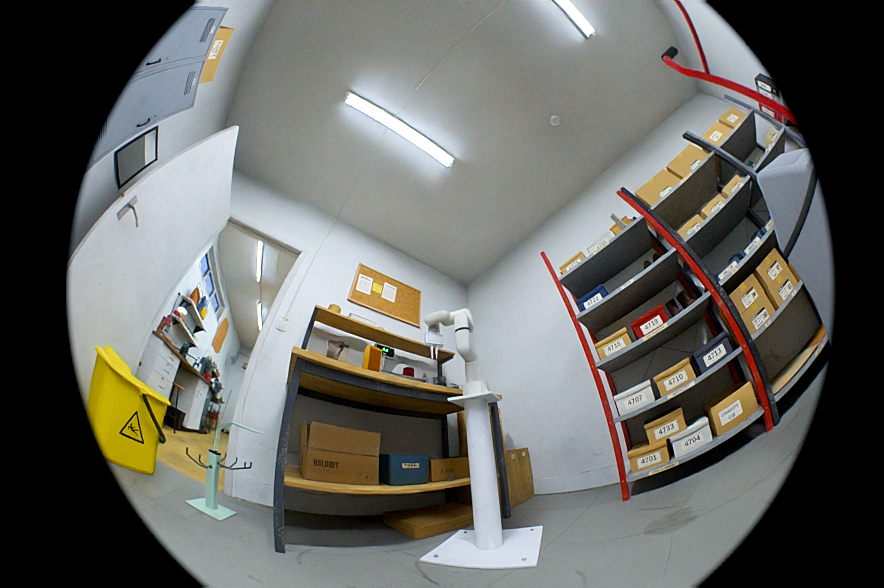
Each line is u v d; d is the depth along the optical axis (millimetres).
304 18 610
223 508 296
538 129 1682
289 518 552
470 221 2495
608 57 965
